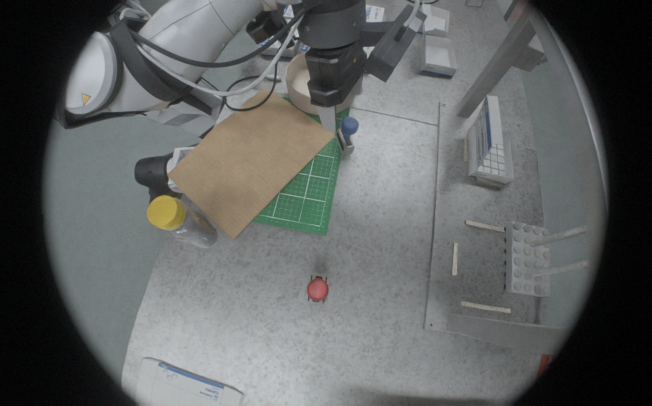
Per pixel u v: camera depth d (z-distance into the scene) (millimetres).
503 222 463
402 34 243
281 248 440
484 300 409
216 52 230
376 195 483
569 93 228
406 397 359
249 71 590
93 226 1269
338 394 360
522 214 470
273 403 351
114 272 1188
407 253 444
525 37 340
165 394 340
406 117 554
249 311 401
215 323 391
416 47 644
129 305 1134
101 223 1278
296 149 503
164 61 203
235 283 416
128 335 1081
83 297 1125
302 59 555
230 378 362
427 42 644
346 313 405
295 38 437
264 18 360
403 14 273
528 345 219
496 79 434
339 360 379
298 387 362
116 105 207
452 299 410
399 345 389
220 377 361
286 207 464
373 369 375
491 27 709
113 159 1426
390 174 501
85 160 1419
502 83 613
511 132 544
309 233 452
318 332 393
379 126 542
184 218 341
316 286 341
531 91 1767
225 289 412
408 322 402
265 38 376
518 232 341
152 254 1234
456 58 637
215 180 474
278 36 224
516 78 625
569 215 1394
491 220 464
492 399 353
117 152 1445
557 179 1485
